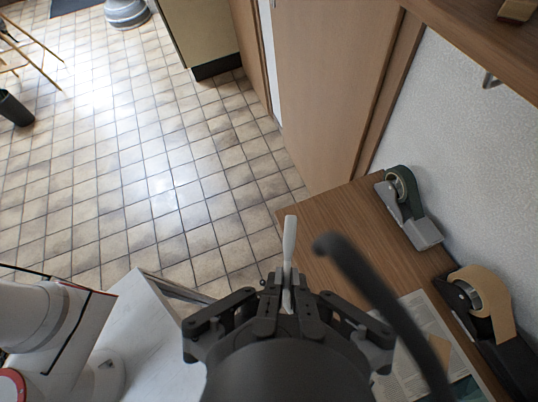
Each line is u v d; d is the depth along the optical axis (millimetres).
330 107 920
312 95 1039
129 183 1950
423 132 579
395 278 625
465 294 515
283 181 1810
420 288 608
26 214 1917
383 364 136
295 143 1597
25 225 1871
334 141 1001
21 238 1822
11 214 1932
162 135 2153
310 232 703
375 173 768
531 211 418
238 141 2030
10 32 3325
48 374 400
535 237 428
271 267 1535
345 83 760
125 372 562
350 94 756
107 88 2539
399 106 622
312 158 1369
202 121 2179
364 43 609
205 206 1783
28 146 2266
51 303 398
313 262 664
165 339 585
